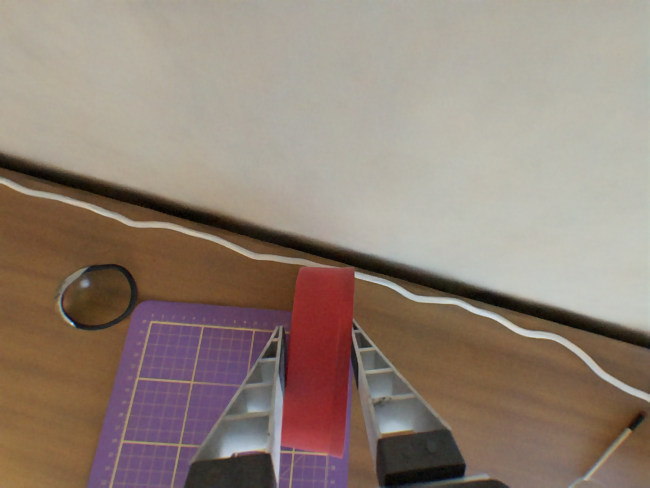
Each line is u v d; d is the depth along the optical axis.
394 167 0.138
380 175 0.148
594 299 0.247
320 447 0.154
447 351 0.278
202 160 0.191
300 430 0.153
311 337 0.165
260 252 0.295
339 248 0.319
